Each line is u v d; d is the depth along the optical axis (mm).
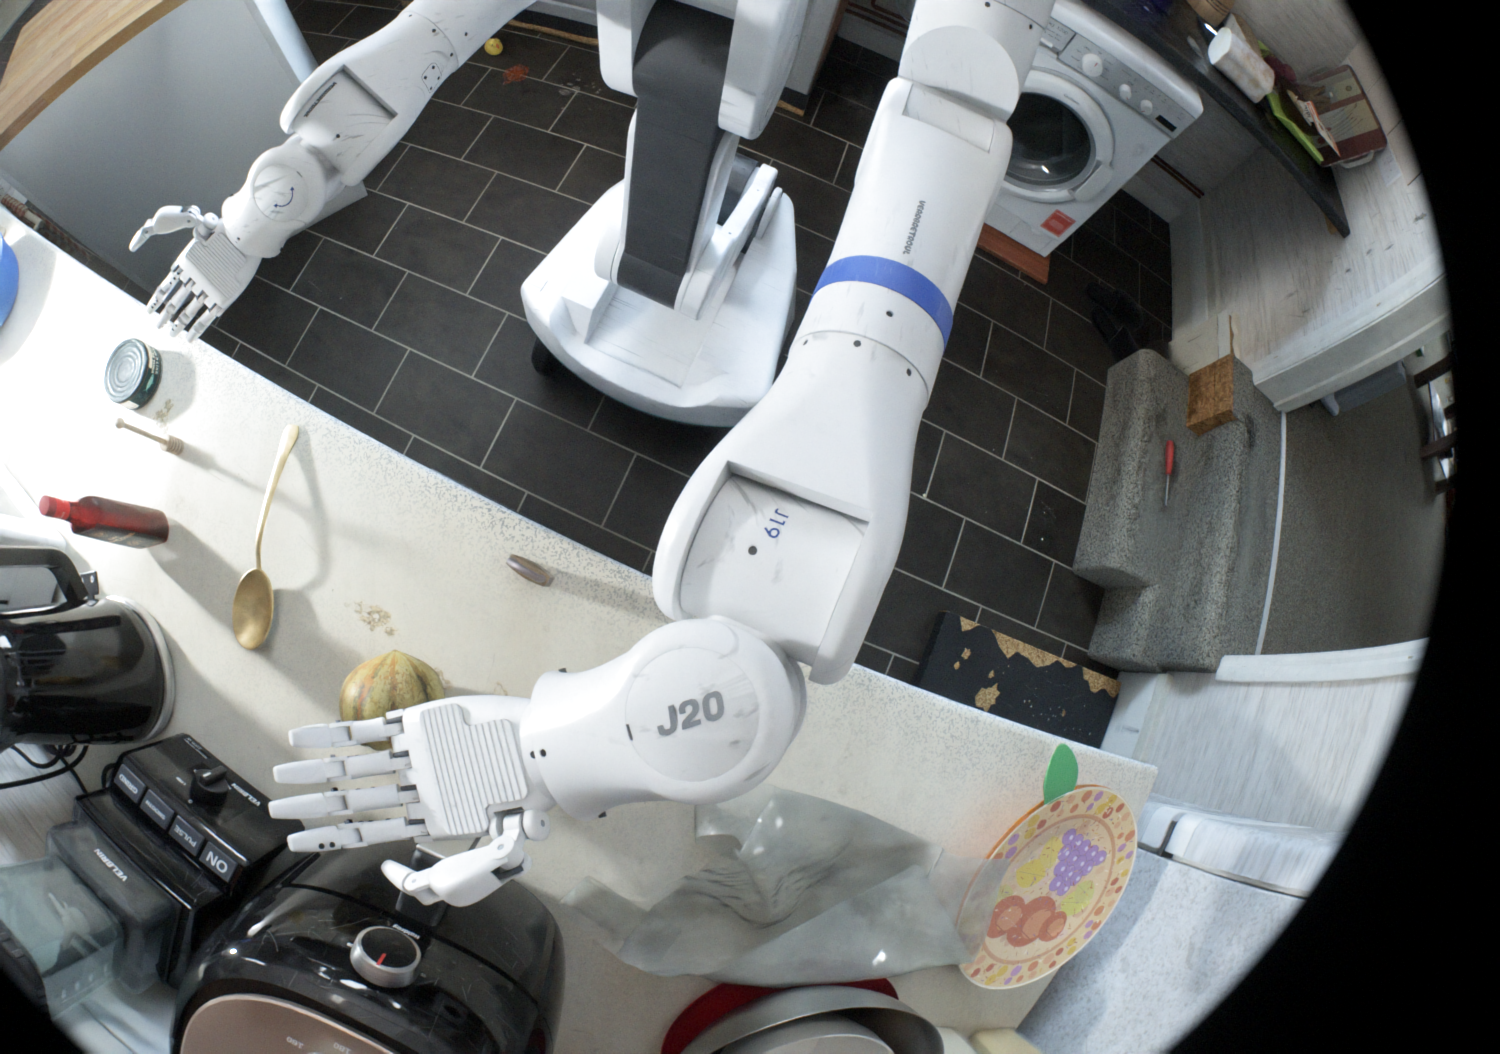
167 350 620
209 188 1338
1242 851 298
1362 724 394
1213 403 1212
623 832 492
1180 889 355
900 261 294
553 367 1533
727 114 625
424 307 1623
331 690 524
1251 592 987
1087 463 1500
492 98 1826
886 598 1416
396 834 274
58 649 372
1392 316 570
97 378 612
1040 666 1312
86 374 614
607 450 1518
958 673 1318
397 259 1665
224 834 384
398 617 545
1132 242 1714
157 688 483
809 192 1722
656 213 856
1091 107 1051
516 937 366
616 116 1798
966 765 500
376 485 579
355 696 445
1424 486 1012
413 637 540
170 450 568
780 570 241
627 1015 430
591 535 1464
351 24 1968
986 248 1666
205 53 996
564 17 1731
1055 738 504
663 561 259
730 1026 351
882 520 234
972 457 1509
